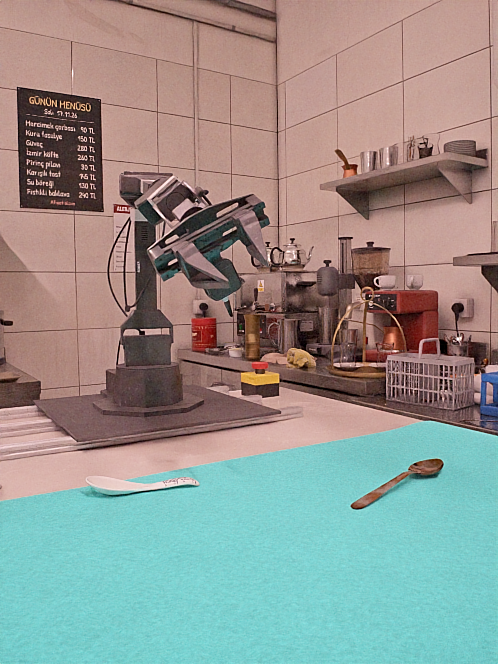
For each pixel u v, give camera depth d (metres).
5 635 0.391
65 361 2.436
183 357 2.646
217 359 2.373
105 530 0.577
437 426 0.983
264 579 0.473
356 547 0.531
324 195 2.686
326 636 0.390
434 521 0.587
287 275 2.423
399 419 1.083
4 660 0.363
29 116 2.300
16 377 1.713
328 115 2.633
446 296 2.124
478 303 2.007
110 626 0.405
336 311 2.324
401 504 0.637
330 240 2.666
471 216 2.014
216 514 0.618
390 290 1.972
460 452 0.839
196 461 0.830
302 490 0.690
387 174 2.070
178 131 2.670
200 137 2.734
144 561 0.508
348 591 0.451
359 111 2.461
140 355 1.094
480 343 1.967
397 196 2.304
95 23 2.428
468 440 0.894
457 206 2.062
